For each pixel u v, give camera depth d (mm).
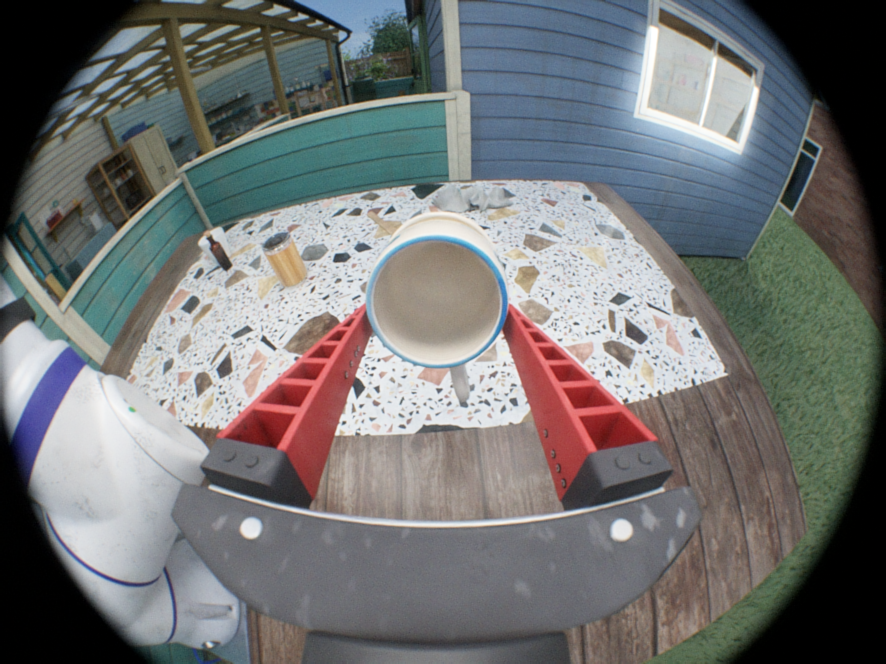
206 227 1204
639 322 493
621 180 1401
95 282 523
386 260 138
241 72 3119
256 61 3049
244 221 928
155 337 560
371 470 363
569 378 113
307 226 814
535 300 546
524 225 725
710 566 193
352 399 435
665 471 57
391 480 354
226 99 3444
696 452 317
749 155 1051
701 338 452
